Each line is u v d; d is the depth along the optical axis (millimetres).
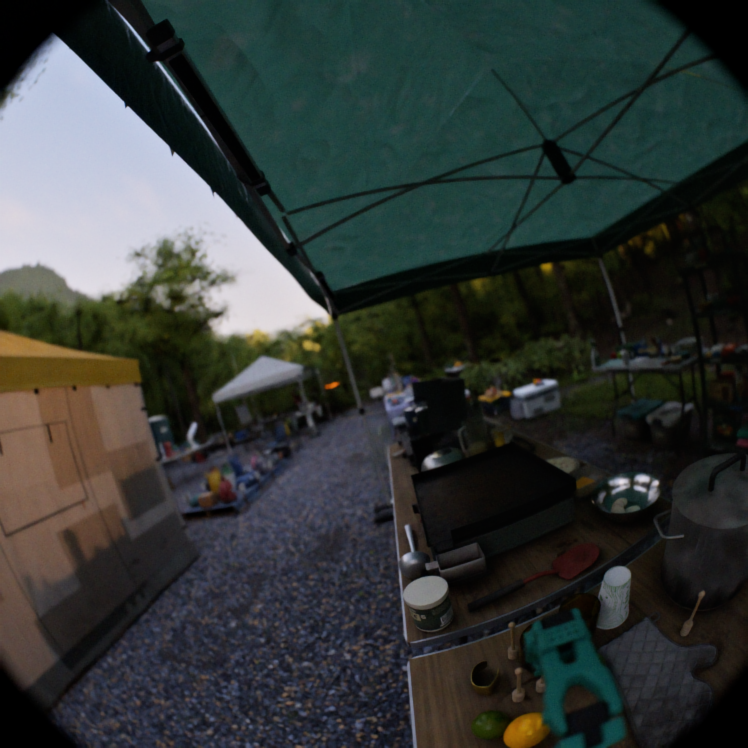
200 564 2301
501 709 239
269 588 1833
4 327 6847
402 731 584
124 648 937
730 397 1003
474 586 594
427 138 1533
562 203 2179
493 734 178
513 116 1449
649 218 1642
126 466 1956
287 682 918
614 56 509
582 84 897
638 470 1706
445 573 587
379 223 2165
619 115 584
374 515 2655
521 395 4223
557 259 2667
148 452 2314
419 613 483
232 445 12027
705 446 1253
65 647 516
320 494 3807
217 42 316
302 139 885
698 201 1039
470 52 888
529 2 322
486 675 327
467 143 1641
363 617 1393
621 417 2292
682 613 201
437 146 1658
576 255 2666
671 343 4632
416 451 1409
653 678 123
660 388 2876
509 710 231
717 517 192
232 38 328
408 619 547
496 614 476
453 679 342
